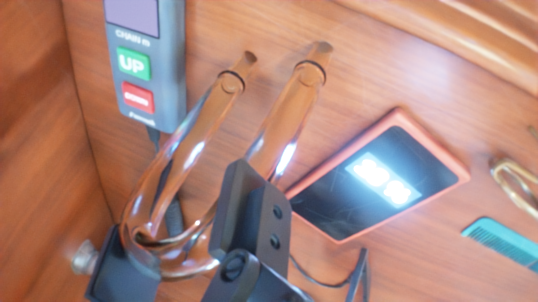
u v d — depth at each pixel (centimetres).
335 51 23.5
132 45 25.3
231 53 26.4
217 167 36.3
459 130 24.0
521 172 20.6
